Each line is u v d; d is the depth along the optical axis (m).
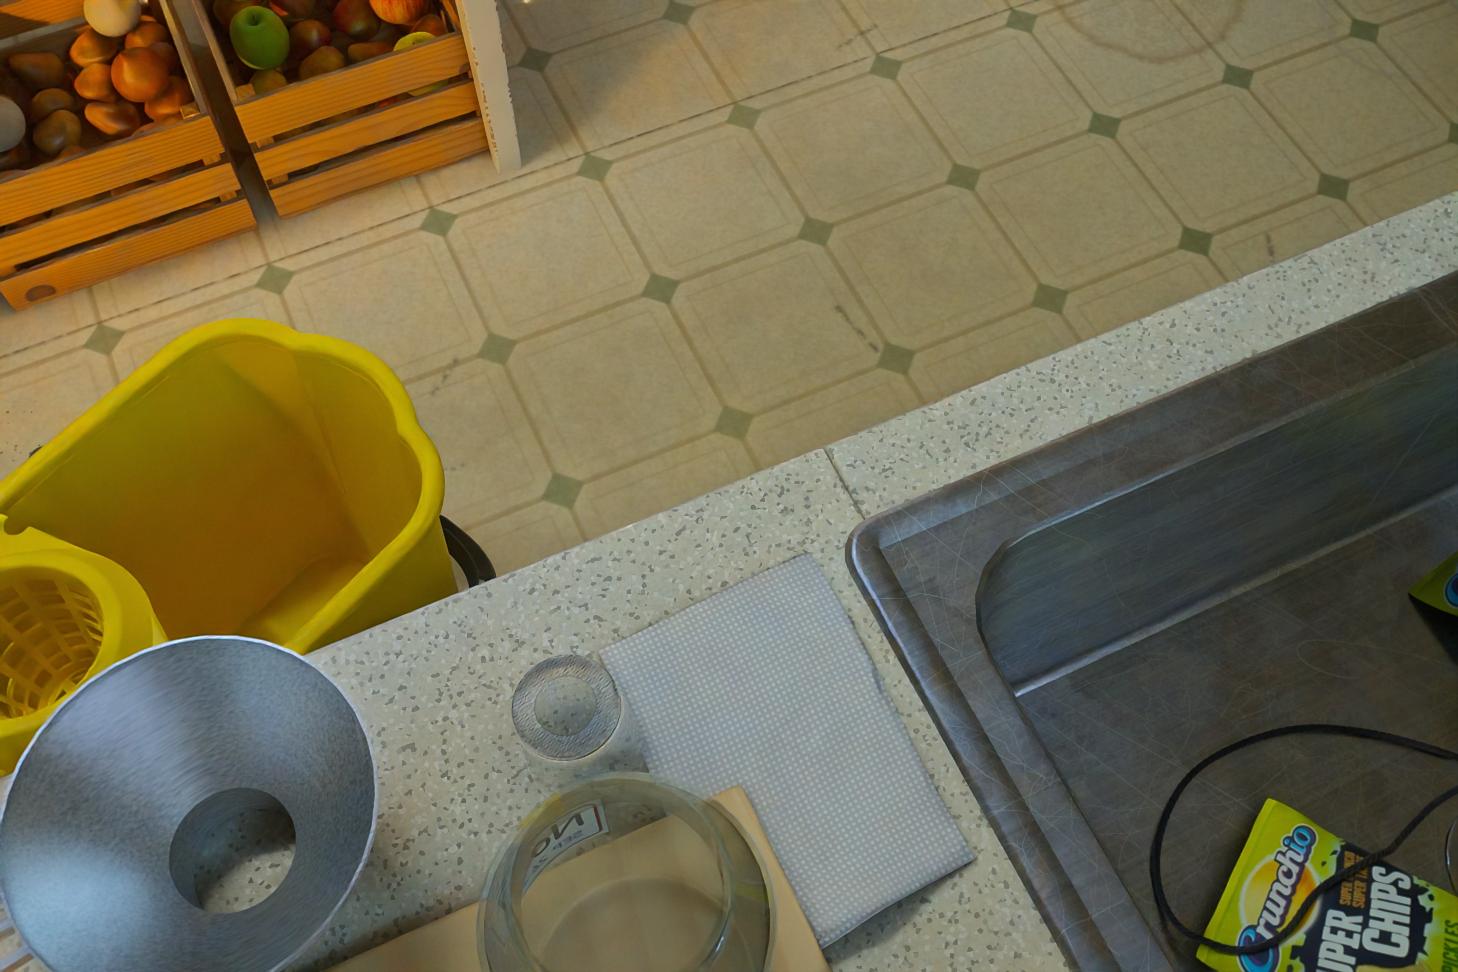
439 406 1.778
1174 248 1.899
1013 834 0.598
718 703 0.627
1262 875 0.768
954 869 0.592
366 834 0.527
